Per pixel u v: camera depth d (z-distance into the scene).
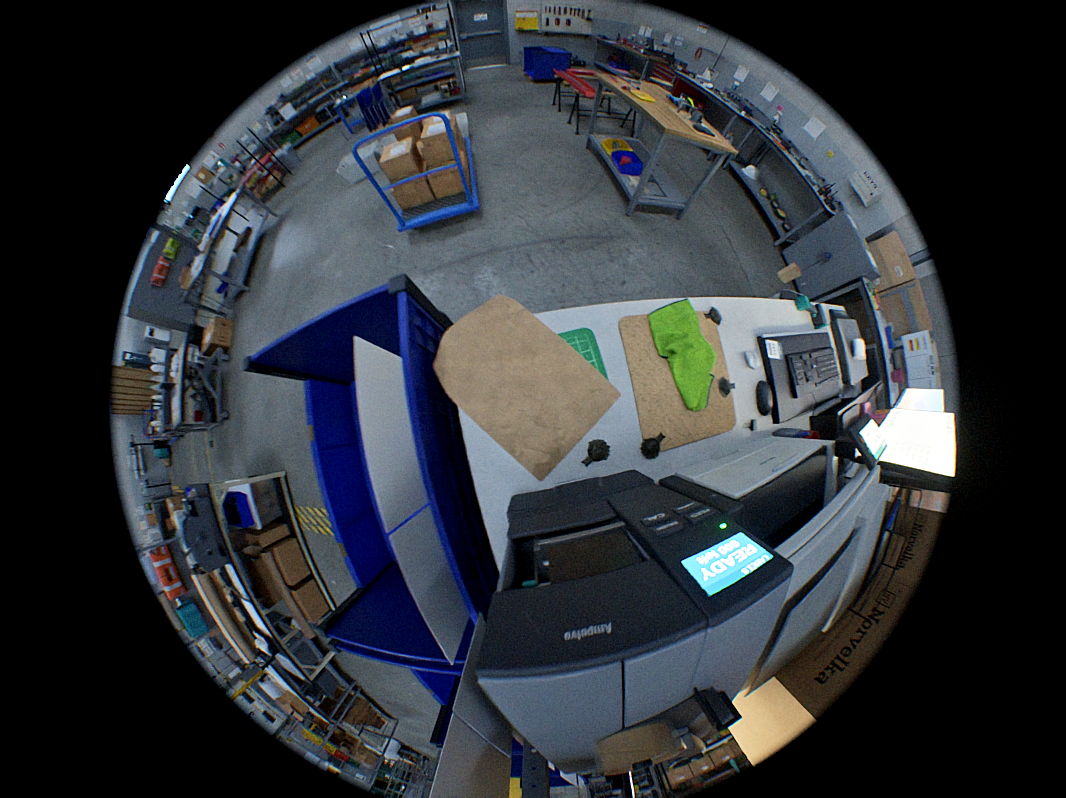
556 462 0.549
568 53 1.013
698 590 0.139
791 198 1.180
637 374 0.553
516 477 0.549
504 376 0.552
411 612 0.766
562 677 0.103
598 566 0.237
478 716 0.160
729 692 0.098
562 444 0.550
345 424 1.164
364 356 0.391
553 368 0.553
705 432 0.549
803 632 0.127
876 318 0.619
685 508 0.263
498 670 0.105
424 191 1.225
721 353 0.556
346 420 1.179
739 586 0.122
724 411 0.551
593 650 0.114
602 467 0.550
